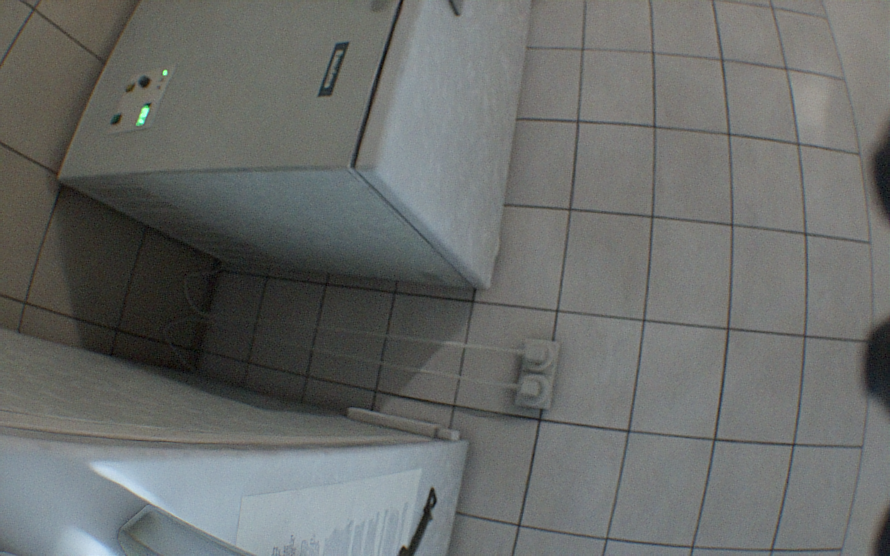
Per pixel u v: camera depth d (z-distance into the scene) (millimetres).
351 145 670
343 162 666
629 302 1155
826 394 948
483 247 1123
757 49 1205
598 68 1335
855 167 1042
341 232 957
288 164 694
